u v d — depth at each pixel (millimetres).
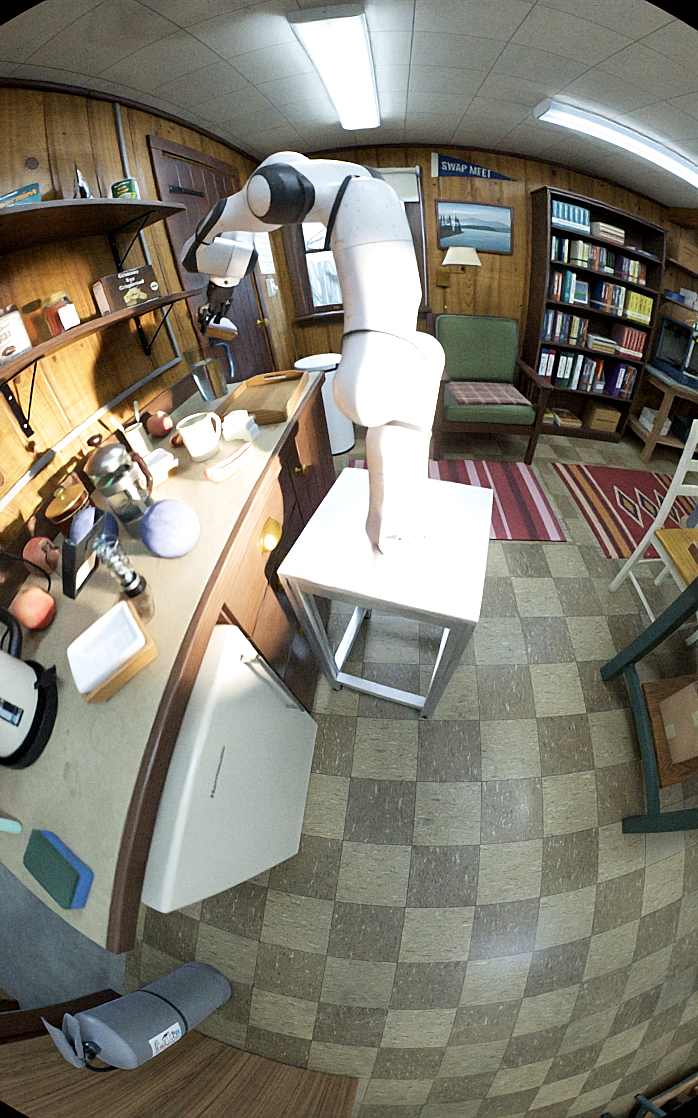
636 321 1385
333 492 804
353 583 611
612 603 1277
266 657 691
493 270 1640
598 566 1428
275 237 1619
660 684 814
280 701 722
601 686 1045
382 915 654
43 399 524
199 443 672
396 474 536
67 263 428
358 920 648
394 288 318
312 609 778
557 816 775
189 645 388
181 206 533
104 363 688
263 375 1001
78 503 539
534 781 879
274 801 647
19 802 230
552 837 730
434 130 729
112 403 744
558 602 1334
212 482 639
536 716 1032
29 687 303
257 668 601
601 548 1497
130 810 250
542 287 1477
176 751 389
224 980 449
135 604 443
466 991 388
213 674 469
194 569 477
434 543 625
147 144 370
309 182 229
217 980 433
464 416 1850
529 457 2000
